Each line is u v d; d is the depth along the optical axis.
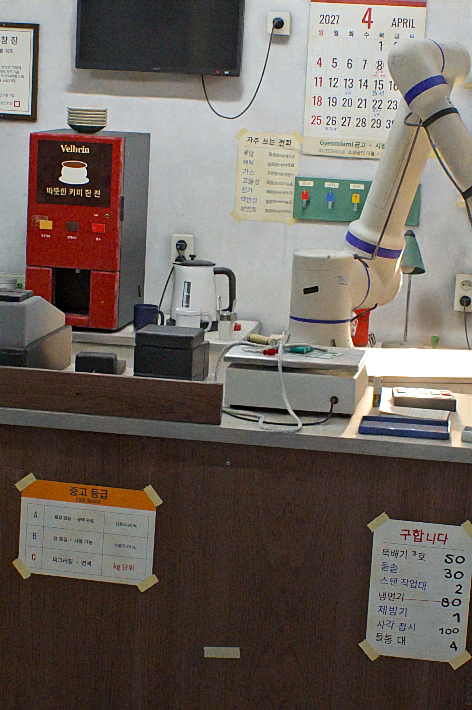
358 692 3.721
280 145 5.849
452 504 3.623
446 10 5.692
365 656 3.706
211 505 3.708
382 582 3.673
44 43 5.924
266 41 5.802
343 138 5.805
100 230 5.464
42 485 3.761
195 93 5.868
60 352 4.140
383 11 5.718
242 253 5.929
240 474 3.687
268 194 5.881
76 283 5.653
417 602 3.668
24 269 6.061
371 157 5.800
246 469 3.683
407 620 3.678
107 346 5.530
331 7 5.743
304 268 4.475
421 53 4.325
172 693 3.789
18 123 5.982
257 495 3.688
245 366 3.863
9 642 3.832
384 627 3.688
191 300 5.650
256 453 3.674
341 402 3.801
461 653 3.670
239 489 3.692
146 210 5.842
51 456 3.748
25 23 5.907
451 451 3.586
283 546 3.696
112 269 5.482
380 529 3.656
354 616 3.696
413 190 4.569
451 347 5.860
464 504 3.619
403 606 3.674
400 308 5.872
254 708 3.765
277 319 5.945
